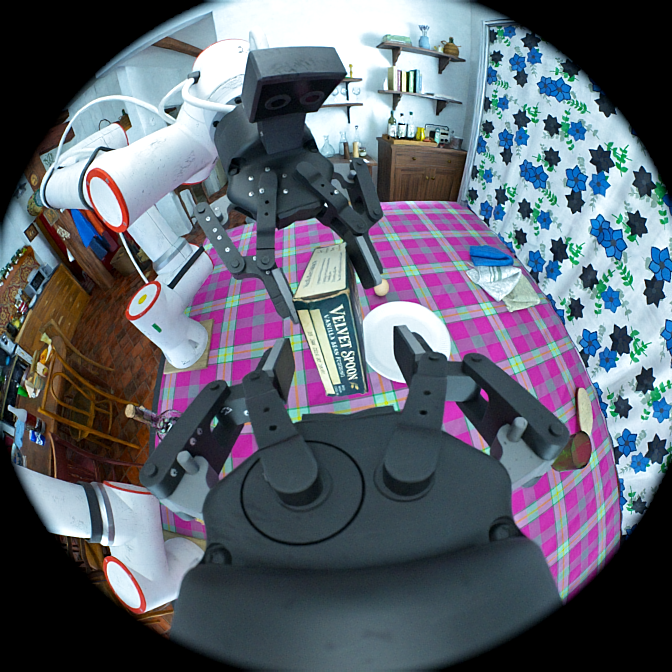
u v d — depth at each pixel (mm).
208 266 536
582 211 349
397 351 131
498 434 58
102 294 2247
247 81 56
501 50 223
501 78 335
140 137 1312
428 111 1472
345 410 472
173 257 434
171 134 130
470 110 1347
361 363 154
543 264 592
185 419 70
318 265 166
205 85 94
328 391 172
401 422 58
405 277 674
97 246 1843
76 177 95
